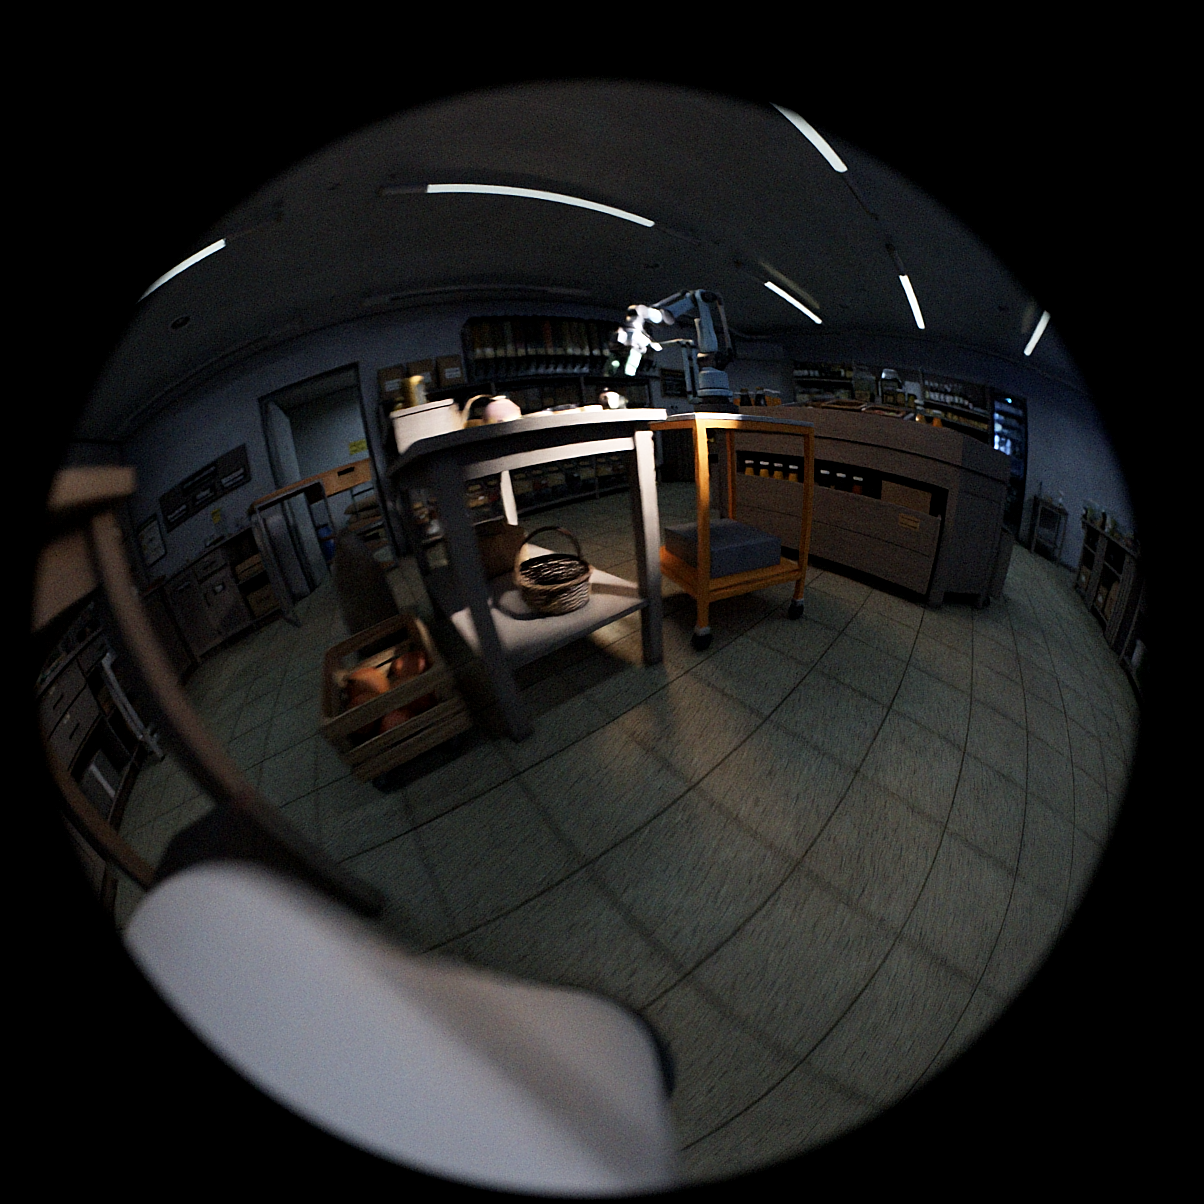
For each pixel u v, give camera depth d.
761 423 0.815
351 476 2.095
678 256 1.743
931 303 0.996
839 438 1.235
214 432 1.412
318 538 2.325
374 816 0.715
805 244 1.088
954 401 2.009
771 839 0.573
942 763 0.555
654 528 0.909
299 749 0.929
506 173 0.582
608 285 2.418
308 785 0.792
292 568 2.456
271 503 1.851
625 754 0.840
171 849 0.071
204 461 1.456
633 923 0.484
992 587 0.972
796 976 0.318
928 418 2.501
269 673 1.442
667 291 2.574
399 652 1.078
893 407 1.112
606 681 1.093
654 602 1.017
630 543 2.237
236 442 1.625
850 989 0.249
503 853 0.636
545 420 0.599
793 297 2.036
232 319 0.692
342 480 2.036
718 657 1.115
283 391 1.760
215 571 1.712
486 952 0.444
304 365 1.724
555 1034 0.090
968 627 0.962
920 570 1.091
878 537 1.230
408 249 1.095
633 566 1.881
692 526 1.318
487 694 1.109
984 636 0.882
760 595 1.437
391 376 2.149
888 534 1.178
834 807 0.587
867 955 0.291
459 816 0.722
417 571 2.451
